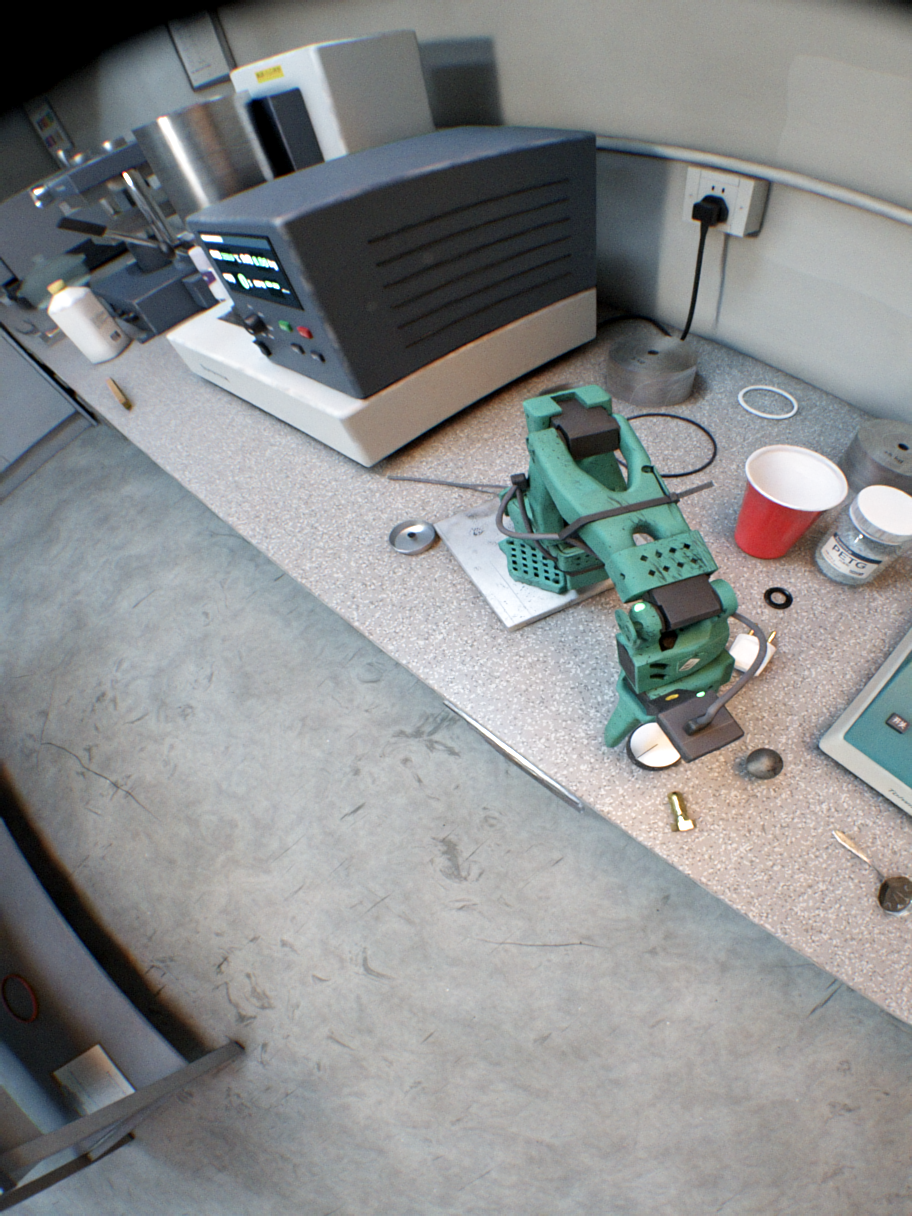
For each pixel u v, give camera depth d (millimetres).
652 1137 1025
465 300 457
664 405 624
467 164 302
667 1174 984
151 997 1149
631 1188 972
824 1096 1038
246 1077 1081
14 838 1296
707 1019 1128
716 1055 1096
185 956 1192
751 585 539
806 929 433
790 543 509
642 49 253
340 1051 1115
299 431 639
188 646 1480
